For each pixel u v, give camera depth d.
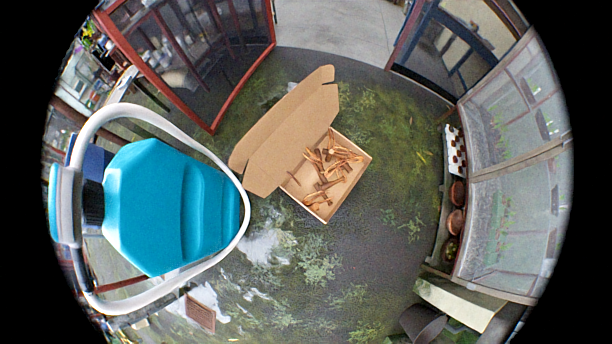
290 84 0.972
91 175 0.193
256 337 0.544
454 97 0.924
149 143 0.254
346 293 0.655
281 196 0.790
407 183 0.810
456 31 0.427
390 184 0.809
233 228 0.666
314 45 1.104
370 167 0.832
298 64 1.029
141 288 0.519
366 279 0.675
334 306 0.632
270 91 0.956
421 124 0.917
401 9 1.767
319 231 0.748
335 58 1.056
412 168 0.833
